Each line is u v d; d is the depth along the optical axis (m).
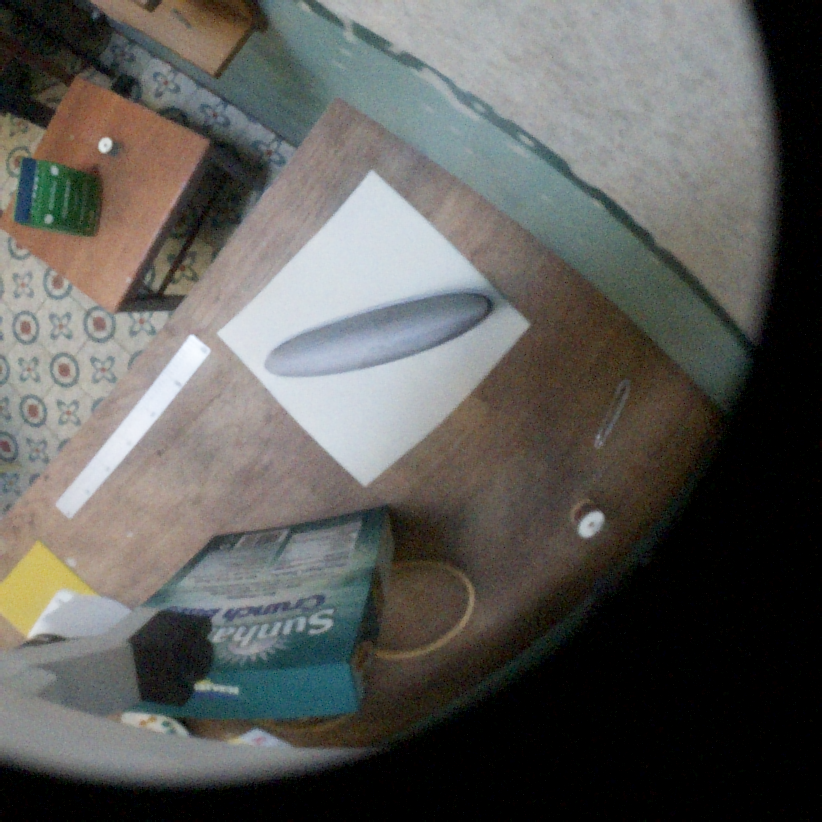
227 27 0.489
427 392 0.491
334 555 0.392
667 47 0.124
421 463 0.476
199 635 0.077
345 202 0.564
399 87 0.409
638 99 0.164
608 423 0.393
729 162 0.128
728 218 0.150
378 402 0.509
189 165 1.122
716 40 0.097
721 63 0.101
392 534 0.464
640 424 0.372
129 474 0.602
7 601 0.630
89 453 0.628
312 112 0.794
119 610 0.552
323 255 0.564
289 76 0.671
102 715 0.061
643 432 0.367
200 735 0.466
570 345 0.434
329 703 0.205
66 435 1.621
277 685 0.222
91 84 1.259
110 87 1.786
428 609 0.421
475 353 0.478
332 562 0.378
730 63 0.096
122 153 1.191
